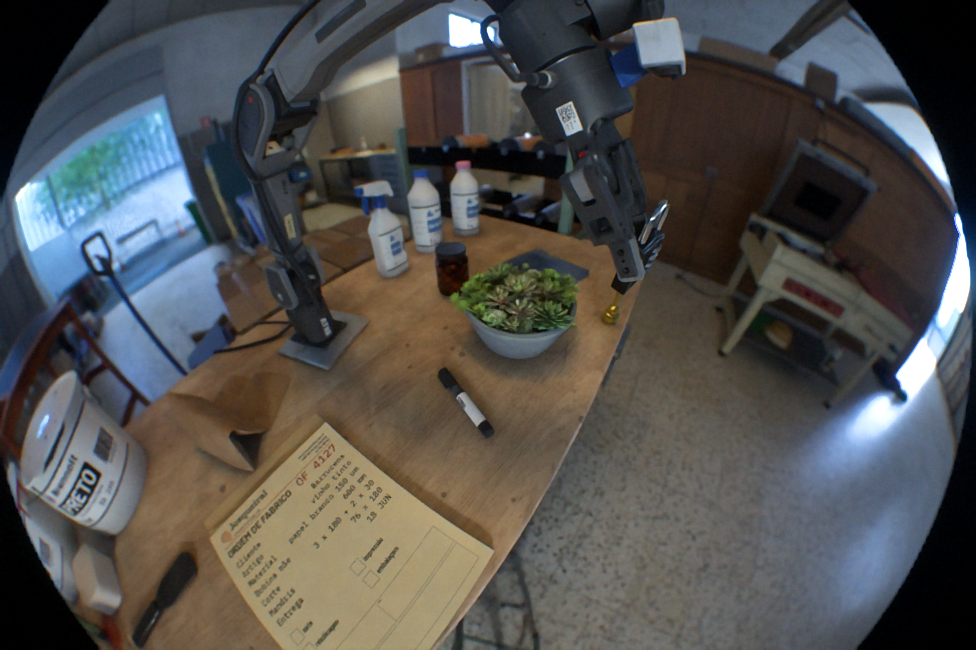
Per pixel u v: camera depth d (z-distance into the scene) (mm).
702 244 2291
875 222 911
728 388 1399
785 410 1211
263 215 310
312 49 156
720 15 2129
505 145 915
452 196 795
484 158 975
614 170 167
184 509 237
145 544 175
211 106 2572
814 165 847
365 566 229
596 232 179
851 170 631
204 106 2478
